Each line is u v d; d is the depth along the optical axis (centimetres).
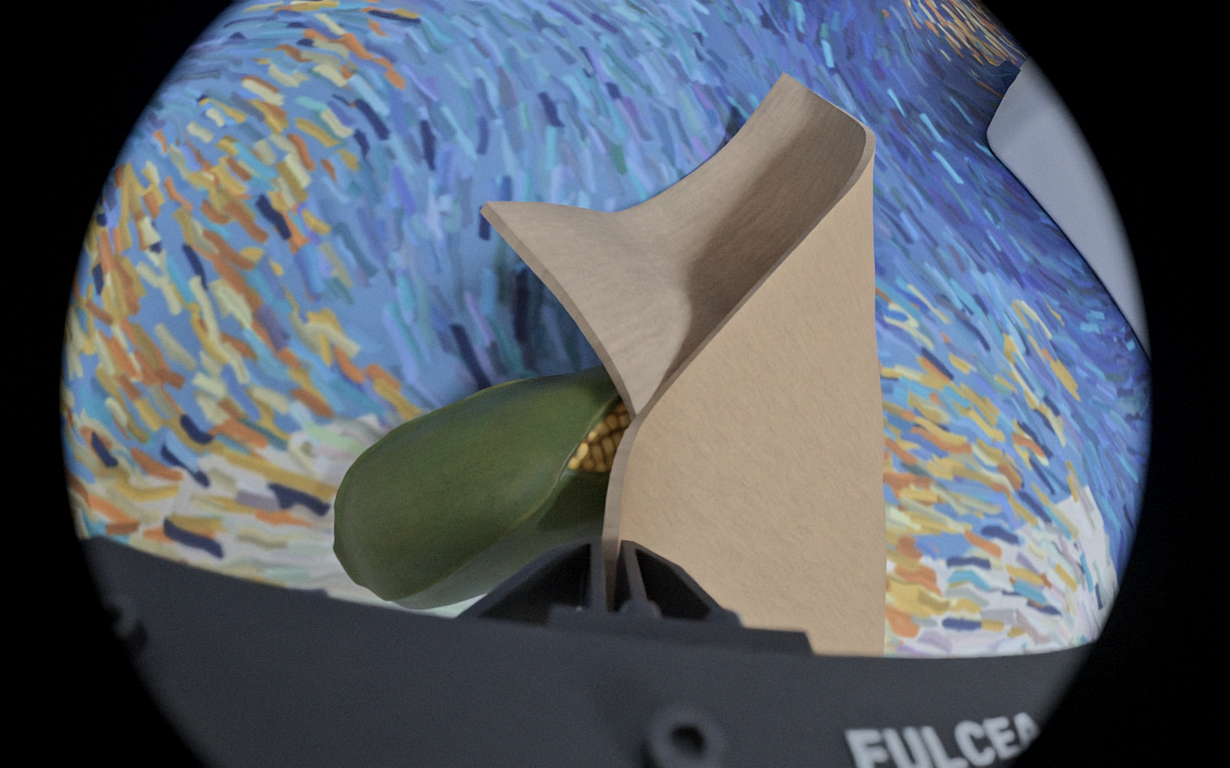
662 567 9.0
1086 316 25.6
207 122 19.5
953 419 22.2
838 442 15.3
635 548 9.6
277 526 16.7
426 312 19.2
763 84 24.7
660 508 12.9
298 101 20.4
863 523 15.5
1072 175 23.3
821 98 20.0
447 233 20.1
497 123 21.6
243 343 17.8
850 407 15.6
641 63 23.7
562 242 13.3
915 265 23.7
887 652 19.2
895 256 23.6
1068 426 23.5
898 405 21.8
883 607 15.7
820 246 14.2
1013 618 20.5
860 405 15.8
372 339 18.7
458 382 18.9
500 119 21.7
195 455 16.6
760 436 14.1
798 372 14.5
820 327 14.7
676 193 21.7
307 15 21.5
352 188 19.9
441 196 20.4
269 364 17.8
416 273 19.5
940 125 26.6
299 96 20.4
